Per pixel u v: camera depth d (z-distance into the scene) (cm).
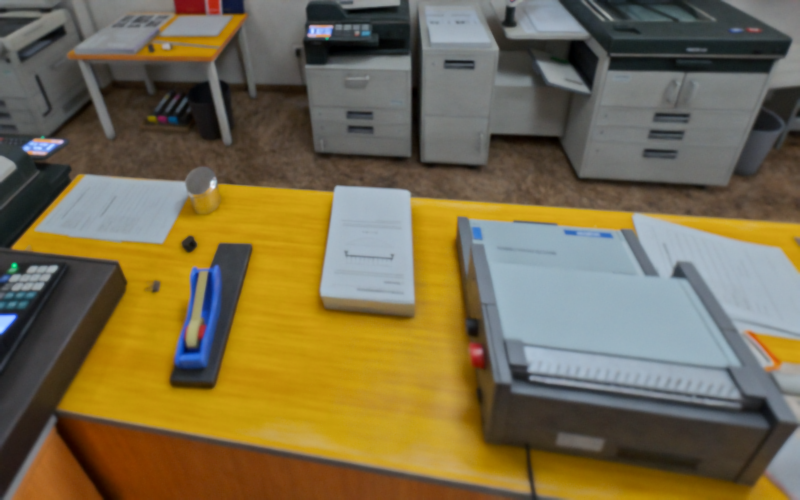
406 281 92.8
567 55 238.0
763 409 59.7
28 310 84.6
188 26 280.1
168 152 271.5
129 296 99.6
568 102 231.1
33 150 141.7
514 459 69.7
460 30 216.7
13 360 80.2
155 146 277.9
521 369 64.8
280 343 88.1
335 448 72.5
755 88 186.0
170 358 87.0
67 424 85.5
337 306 93.1
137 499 98.2
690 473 66.0
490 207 115.4
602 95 198.7
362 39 208.4
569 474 67.7
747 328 84.6
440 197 223.6
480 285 76.5
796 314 85.9
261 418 76.9
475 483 67.5
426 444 72.1
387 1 227.7
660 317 70.0
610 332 68.5
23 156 127.5
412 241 107.6
